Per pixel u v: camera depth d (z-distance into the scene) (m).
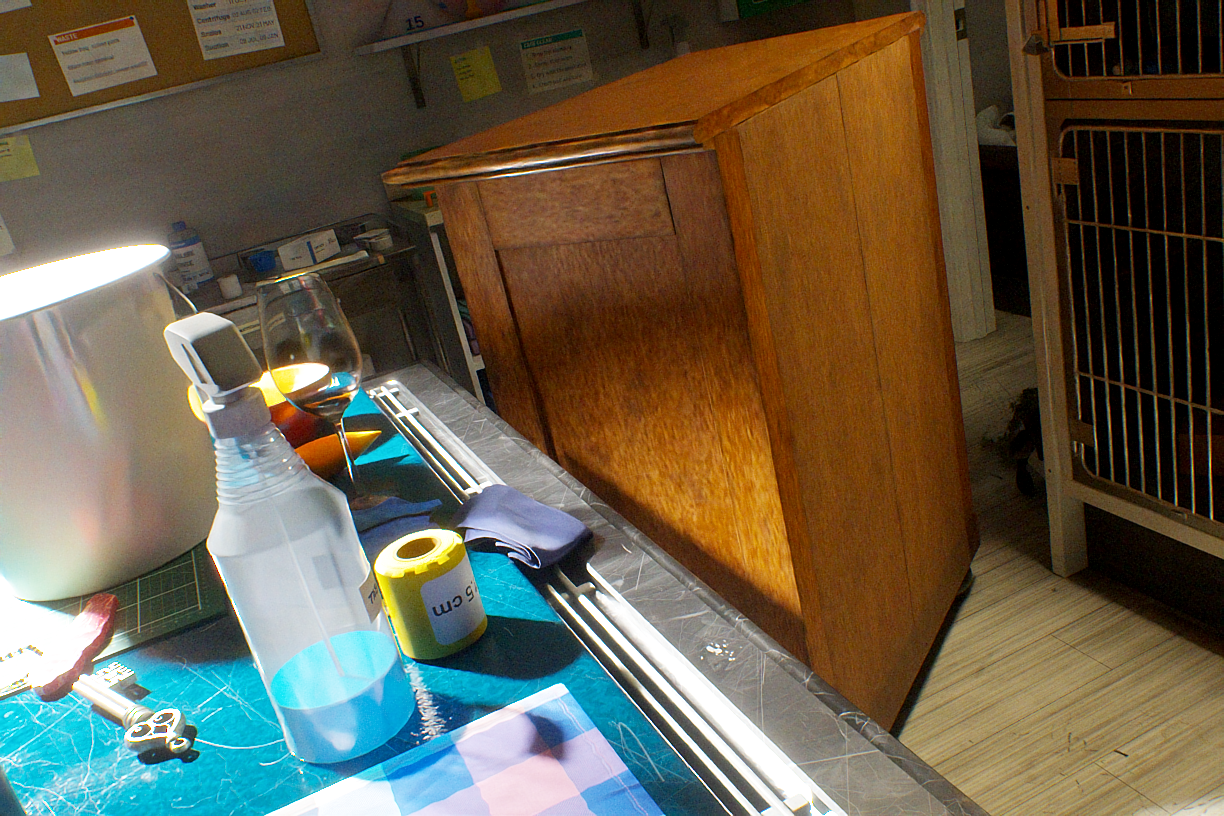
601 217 1.435
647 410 1.545
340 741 0.677
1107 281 2.086
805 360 1.546
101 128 2.812
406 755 0.675
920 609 2.003
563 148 1.366
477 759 0.656
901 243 1.883
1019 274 3.676
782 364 1.481
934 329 2.048
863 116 1.722
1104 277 2.080
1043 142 1.962
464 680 0.738
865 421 1.750
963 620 2.256
